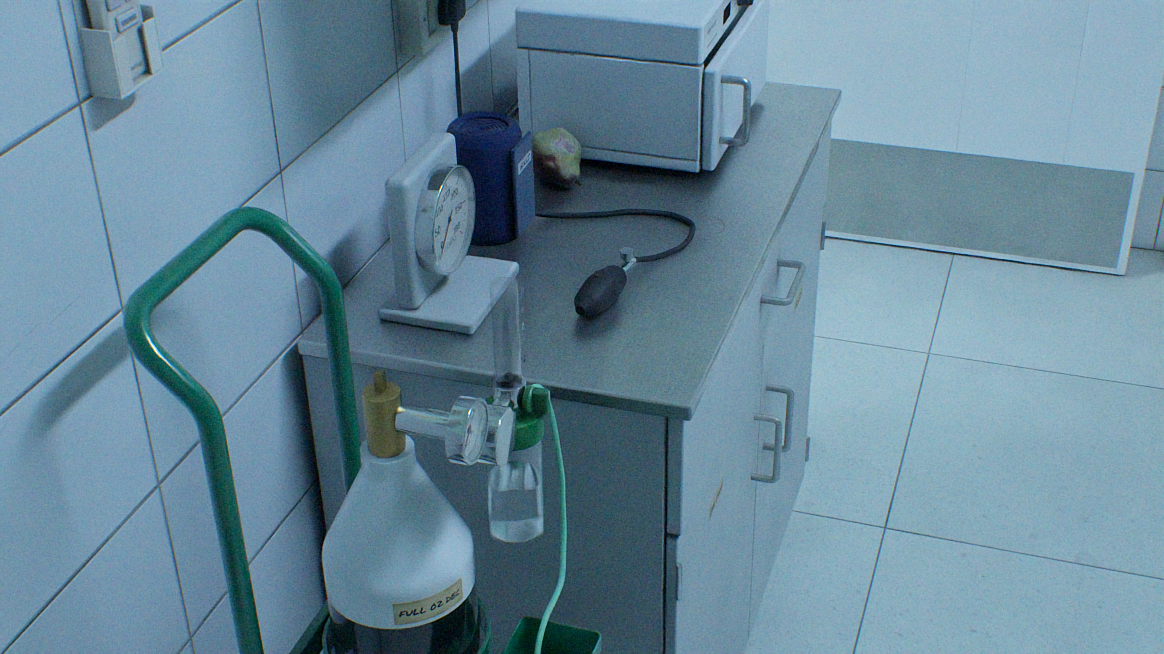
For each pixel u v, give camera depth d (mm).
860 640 2398
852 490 2731
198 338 1490
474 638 1415
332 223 1734
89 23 1245
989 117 3286
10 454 1235
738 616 2124
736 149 2054
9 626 1268
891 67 3299
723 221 1872
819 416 2934
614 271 1694
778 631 2419
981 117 3291
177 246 1428
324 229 1717
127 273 1356
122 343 1365
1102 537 2604
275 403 1666
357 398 1674
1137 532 2614
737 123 2054
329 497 1767
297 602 1796
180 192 1419
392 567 1321
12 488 1244
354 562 1328
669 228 1858
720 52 1937
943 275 3402
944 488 2730
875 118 3371
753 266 1772
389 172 1864
